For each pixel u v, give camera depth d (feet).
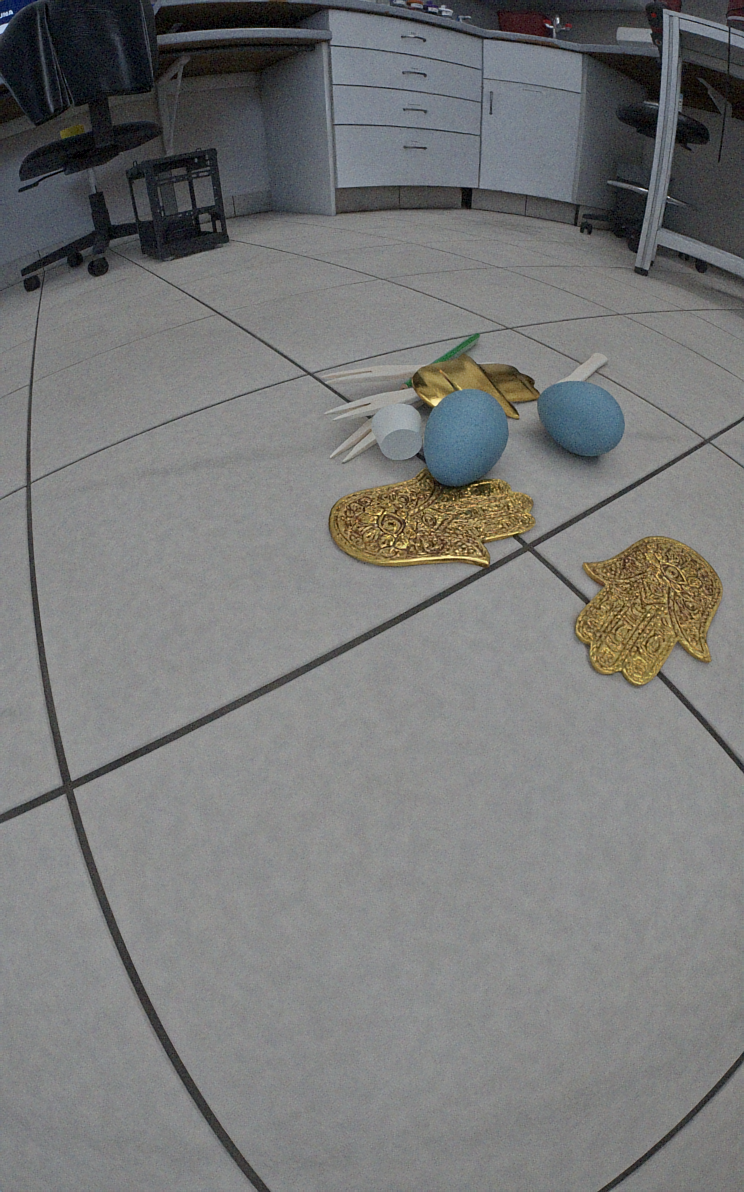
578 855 0.553
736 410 1.391
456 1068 0.383
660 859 0.527
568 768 0.638
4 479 1.229
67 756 0.679
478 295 2.106
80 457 1.257
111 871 0.562
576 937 0.479
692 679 0.710
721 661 0.725
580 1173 0.235
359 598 0.867
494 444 0.965
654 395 1.406
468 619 0.825
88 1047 0.387
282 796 0.641
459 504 1.005
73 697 0.751
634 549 0.902
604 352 1.645
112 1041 0.399
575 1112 0.309
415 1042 0.413
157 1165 0.274
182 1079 0.377
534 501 1.024
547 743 0.668
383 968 0.482
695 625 0.769
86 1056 0.377
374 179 4.478
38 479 1.214
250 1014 0.443
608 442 1.020
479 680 0.746
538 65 3.310
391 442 1.082
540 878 0.540
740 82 1.809
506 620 0.819
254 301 2.129
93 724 0.718
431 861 0.571
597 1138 0.271
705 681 0.704
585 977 0.440
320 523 1.000
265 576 0.911
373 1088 0.373
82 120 3.453
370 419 1.226
